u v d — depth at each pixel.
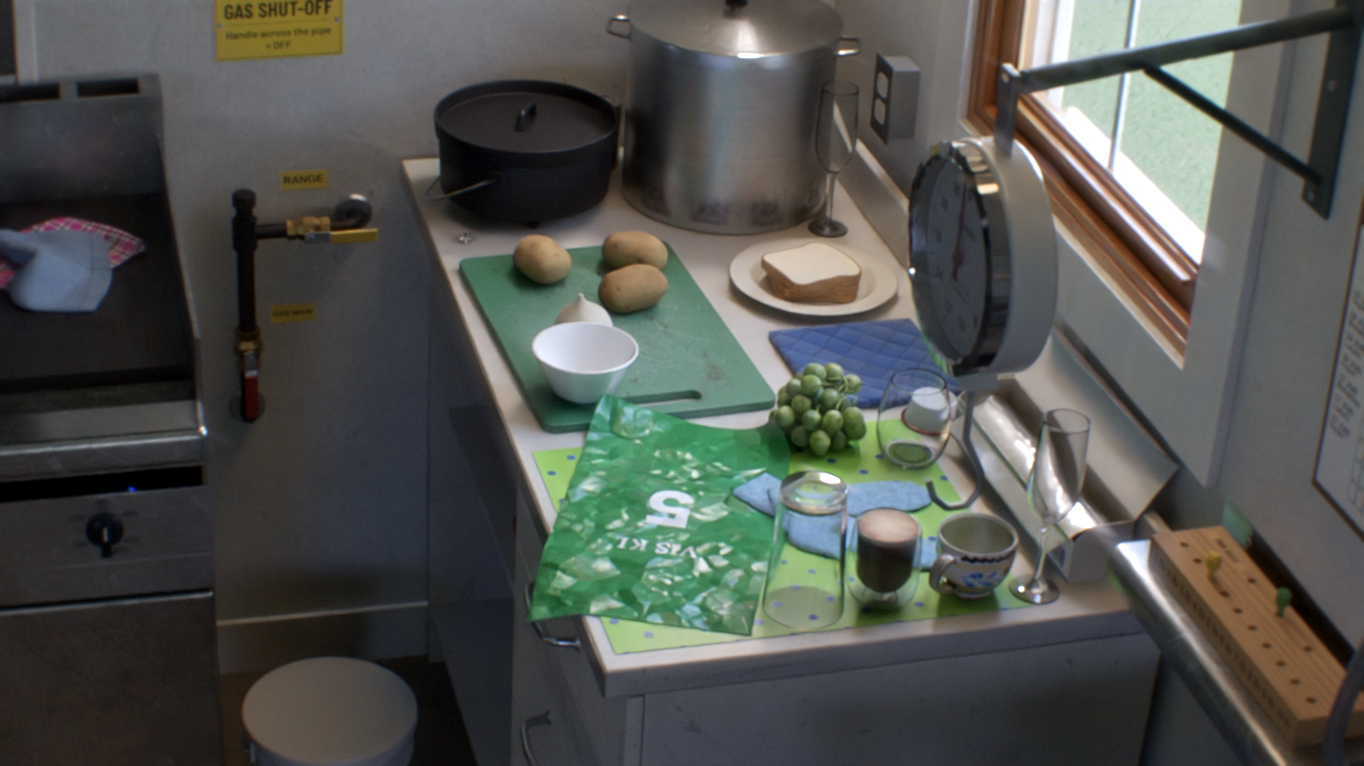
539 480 2.809
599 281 3.236
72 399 2.947
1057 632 2.632
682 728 2.552
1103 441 2.767
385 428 3.812
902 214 3.342
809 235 3.431
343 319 3.699
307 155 3.553
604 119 3.447
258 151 3.528
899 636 2.576
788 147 3.374
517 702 3.138
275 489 3.810
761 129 3.340
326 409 3.766
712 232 3.411
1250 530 2.500
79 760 3.050
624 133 3.485
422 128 3.583
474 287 3.199
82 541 2.906
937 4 3.251
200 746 3.090
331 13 3.454
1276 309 2.413
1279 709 2.255
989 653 2.620
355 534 3.891
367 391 3.771
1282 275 2.395
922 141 3.350
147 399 2.959
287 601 3.917
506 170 3.305
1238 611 2.383
